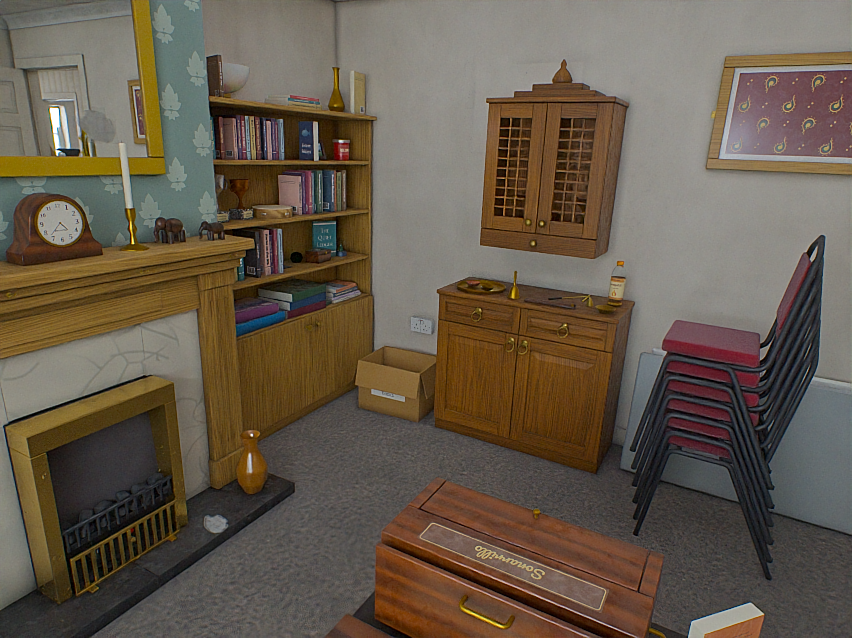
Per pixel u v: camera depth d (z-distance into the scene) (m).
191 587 1.954
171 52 2.055
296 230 3.260
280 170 3.067
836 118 2.256
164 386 1.995
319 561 2.100
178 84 2.102
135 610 1.850
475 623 1.129
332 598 1.930
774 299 2.527
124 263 1.806
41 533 1.728
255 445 2.368
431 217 3.283
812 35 2.242
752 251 2.524
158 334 2.087
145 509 2.089
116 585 1.884
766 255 2.502
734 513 2.484
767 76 2.333
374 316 3.666
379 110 3.281
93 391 1.906
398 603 1.225
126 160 1.869
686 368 2.099
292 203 3.001
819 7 2.211
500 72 2.884
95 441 1.914
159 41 2.008
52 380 1.782
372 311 3.608
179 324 2.159
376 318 3.662
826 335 2.463
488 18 2.848
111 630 1.771
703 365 2.045
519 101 2.572
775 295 2.522
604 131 2.436
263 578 2.007
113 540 1.994
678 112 2.535
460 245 3.235
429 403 3.304
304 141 2.961
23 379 1.706
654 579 1.135
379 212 3.452
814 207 2.374
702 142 2.518
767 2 2.286
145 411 1.946
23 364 1.699
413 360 3.457
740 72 2.375
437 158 3.174
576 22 2.652
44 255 1.682
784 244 2.458
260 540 2.199
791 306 1.912
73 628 1.713
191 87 2.151
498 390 2.884
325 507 2.416
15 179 1.694
